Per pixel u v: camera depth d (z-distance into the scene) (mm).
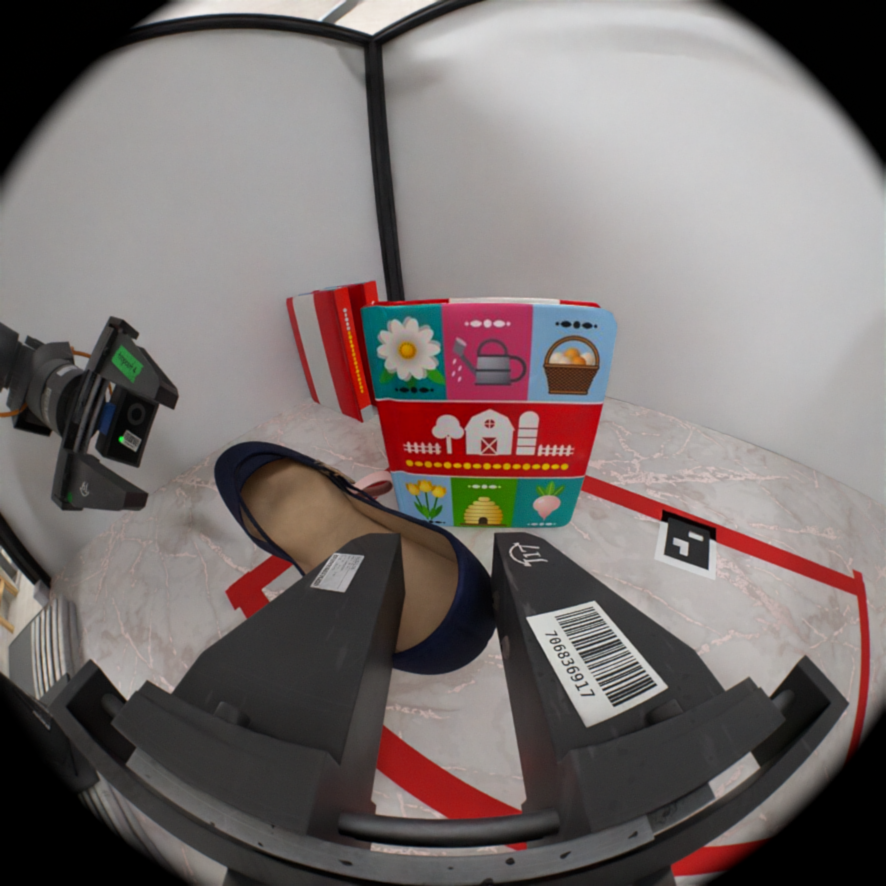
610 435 393
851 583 98
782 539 195
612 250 359
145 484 332
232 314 392
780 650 108
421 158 434
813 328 195
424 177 457
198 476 379
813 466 257
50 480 178
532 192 376
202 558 255
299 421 492
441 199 469
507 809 86
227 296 374
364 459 390
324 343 421
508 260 469
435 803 94
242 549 270
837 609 92
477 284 530
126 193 162
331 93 309
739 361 308
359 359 423
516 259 460
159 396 135
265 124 268
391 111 389
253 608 214
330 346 415
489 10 148
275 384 500
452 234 500
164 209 227
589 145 279
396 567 83
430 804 93
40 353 85
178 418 365
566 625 52
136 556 242
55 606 112
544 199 372
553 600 60
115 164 116
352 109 362
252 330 431
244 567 251
